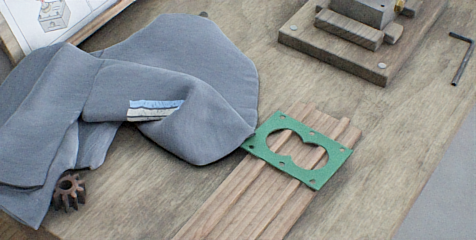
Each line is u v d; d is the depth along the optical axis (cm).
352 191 76.5
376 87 87.6
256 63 89.5
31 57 82.7
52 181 71.5
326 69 89.3
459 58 92.1
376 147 80.9
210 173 77.3
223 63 85.4
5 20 82.9
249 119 82.2
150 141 80.0
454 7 99.6
